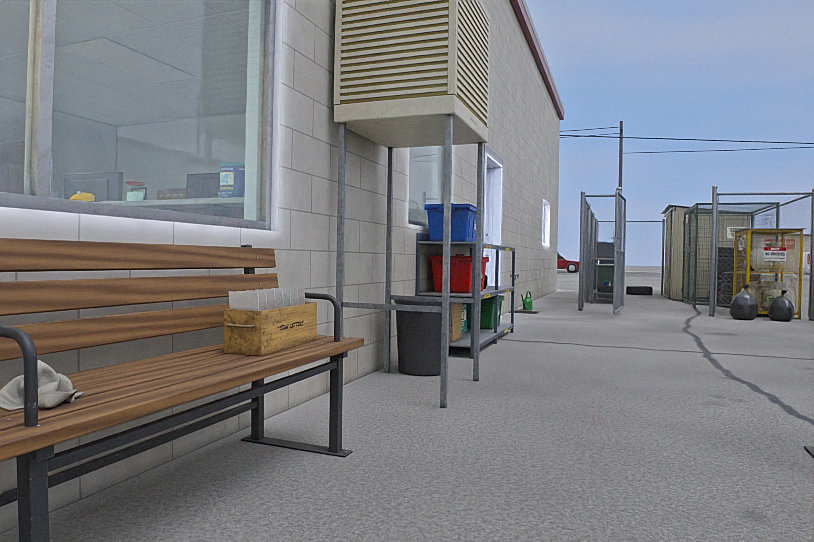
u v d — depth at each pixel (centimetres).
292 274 288.8
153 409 127.8
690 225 1065.0
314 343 218.1
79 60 523.4
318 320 314.9
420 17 296.6
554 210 1429.5
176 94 638.4
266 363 175.2
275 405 276.6
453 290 474.5
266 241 266.7
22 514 104.2
